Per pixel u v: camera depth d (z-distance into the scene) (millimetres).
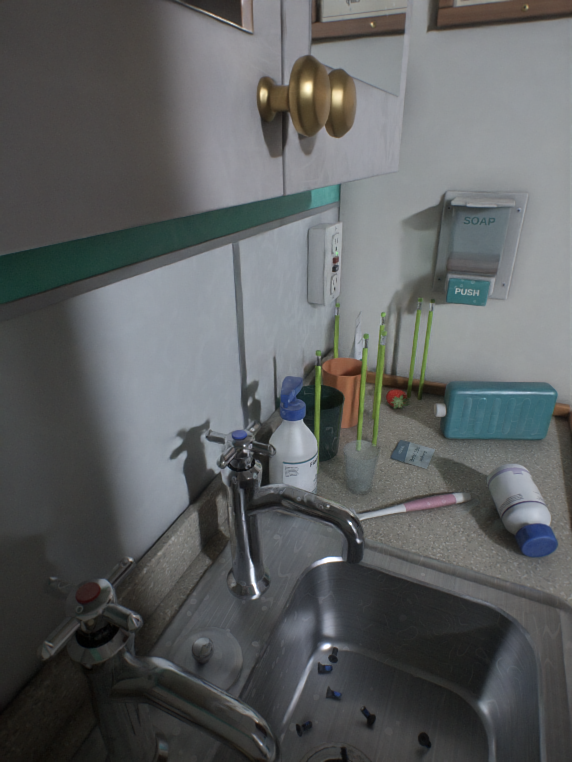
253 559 465
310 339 809
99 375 365
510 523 536
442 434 753
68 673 368
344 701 508
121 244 363
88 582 276
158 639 439
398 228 798
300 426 562
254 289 583
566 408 786
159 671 272
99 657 269
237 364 575
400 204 781
